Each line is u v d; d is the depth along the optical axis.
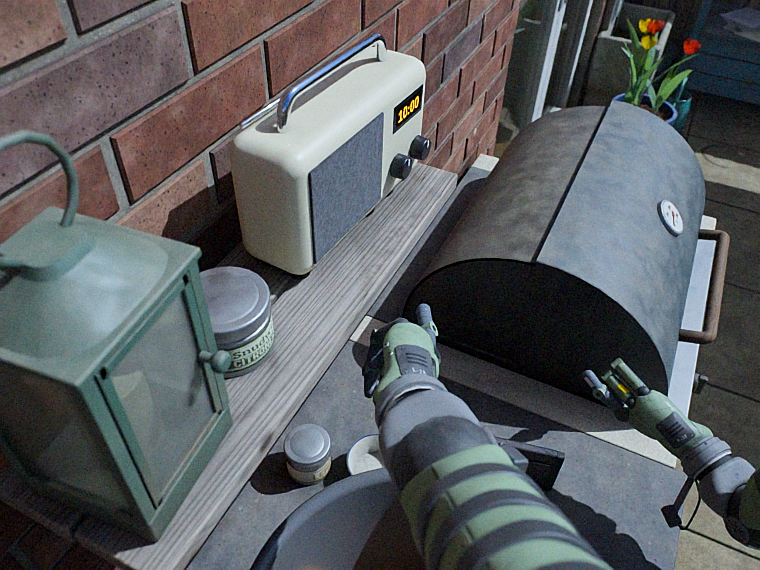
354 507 0.697
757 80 3.518
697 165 1.311
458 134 1.458
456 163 1.527
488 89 1.578
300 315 0.618
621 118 1.265
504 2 1.443
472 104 1.483
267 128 0.572
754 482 0.729
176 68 0.552
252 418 0.530
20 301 0.334
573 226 1.005
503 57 1.610
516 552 0.273
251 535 0.884
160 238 0.399
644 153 1.196
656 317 0.970
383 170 0.693
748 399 2.211
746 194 3.110
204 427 0.475
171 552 0.447
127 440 0.376
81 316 0.336
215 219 0.686
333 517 0.686
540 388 1.086
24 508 0.470
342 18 0.791
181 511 0.470
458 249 1.065
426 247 1.348
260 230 0.611
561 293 0.958
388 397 0.504
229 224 0.713
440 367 1.113
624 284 0.952
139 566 0.440
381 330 0.642
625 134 1.224
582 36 3.103
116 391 0.353
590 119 1.293
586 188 1.083
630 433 1.026
